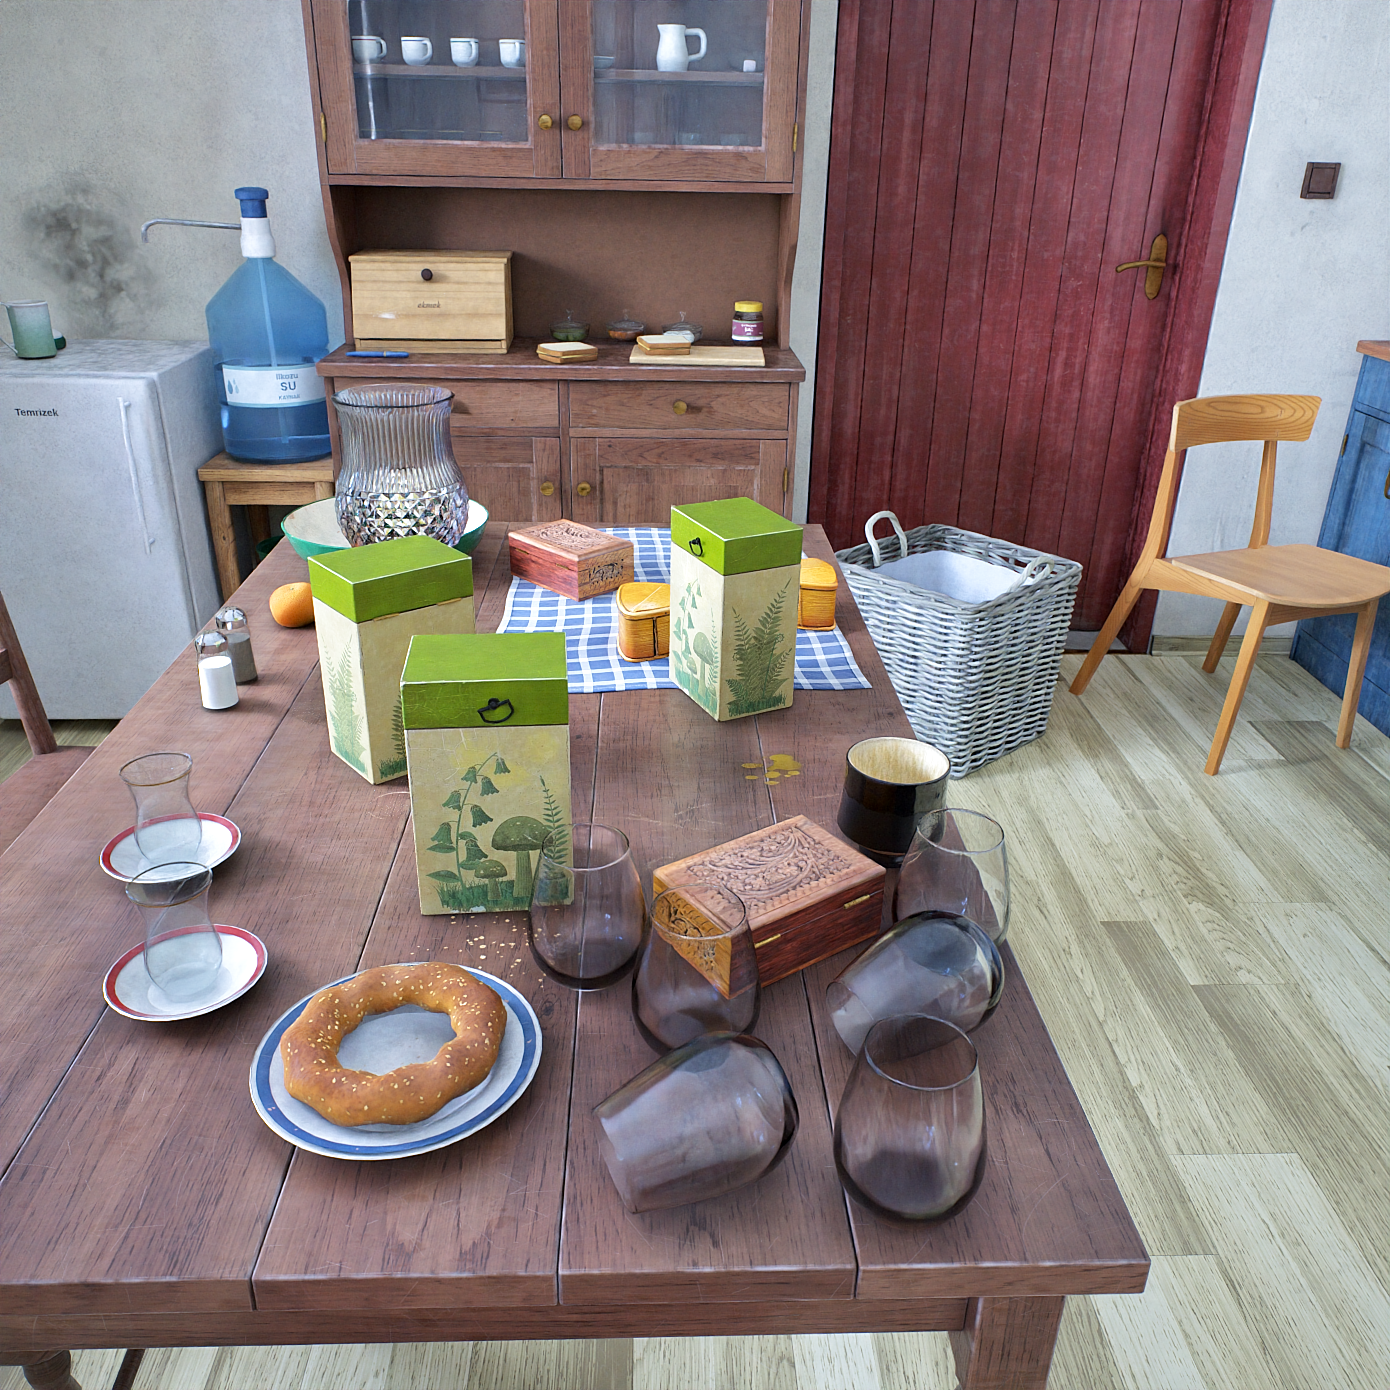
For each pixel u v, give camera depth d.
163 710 1.317
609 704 1.353
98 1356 1.441
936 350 3.246
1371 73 2.856
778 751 1.258
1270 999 2.082
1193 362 3.127
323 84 2.547
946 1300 0.769
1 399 2.550
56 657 2.801
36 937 0.948
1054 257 3.156
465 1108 0.770
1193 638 3.446
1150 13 2.925
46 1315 0.745
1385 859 2.497
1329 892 2.383
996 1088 0.818
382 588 1.109
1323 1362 1.464
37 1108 0.785
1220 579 2.708
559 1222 0.712
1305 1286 1.560
